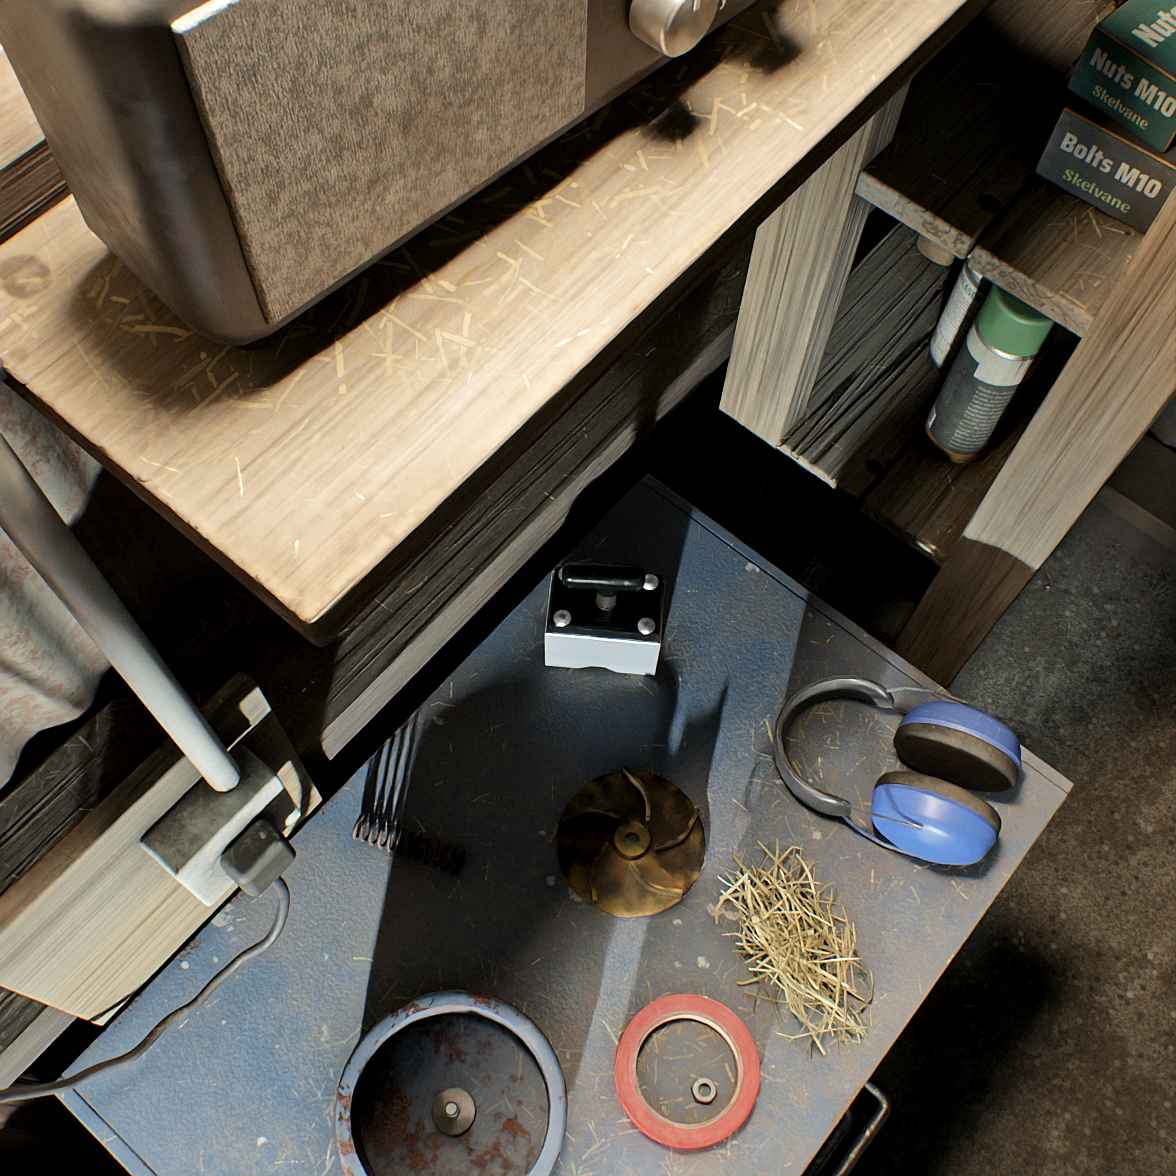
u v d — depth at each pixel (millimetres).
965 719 1000
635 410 1095
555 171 452
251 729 798
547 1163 881
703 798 1048
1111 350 853
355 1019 965
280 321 391
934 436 1192
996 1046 1863
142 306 421
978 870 1030
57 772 942
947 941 1004
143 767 745
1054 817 2014
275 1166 920
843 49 483
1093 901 1959
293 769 897
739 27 486
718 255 455
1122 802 2029
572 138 459
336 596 379
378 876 1012
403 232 399
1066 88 936
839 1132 1160
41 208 440
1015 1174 1790
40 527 479
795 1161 933
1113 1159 1803
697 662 1100
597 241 439
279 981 975
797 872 1024
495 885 1012
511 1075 939
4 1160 1033
